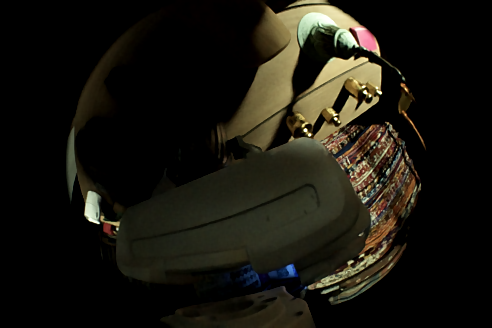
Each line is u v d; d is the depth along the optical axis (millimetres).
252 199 71
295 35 104
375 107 1055
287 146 91
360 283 329
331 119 205
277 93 176
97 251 1019
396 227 327
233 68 133
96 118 94
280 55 128
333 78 166
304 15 76
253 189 75
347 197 55
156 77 110
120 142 121
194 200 80
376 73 145
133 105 122
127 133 149
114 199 271
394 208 396
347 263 445
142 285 1520
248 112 193
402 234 266
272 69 143
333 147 770
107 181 195
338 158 732
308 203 63
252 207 68
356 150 670
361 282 332
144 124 153
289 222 59
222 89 152
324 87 178
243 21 53
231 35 64
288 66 142
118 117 122
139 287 1408
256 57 83
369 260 381
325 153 77
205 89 146
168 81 121
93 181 180
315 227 51
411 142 539
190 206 78
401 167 437
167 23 61
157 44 78
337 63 139
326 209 55
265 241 54
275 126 230
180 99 145
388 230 369
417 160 507
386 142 535
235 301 56
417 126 365
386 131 530
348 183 60
